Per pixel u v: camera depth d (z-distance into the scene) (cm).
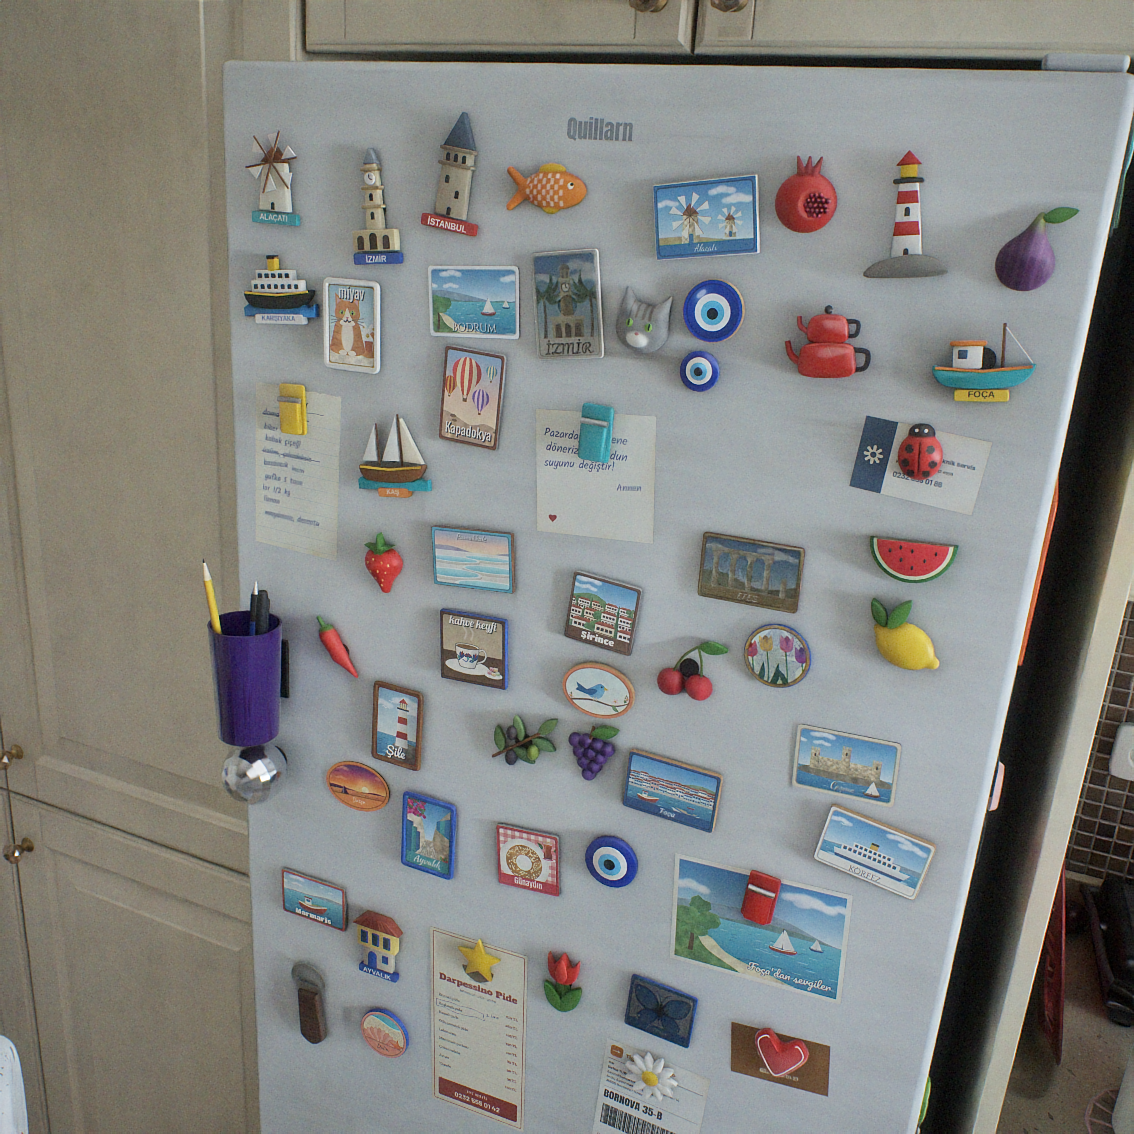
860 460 74.9
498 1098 105.4
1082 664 91.5
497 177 80.0
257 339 92.6
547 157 78.1
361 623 96.4
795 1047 89.0
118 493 128.9
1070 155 65.0
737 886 88.1
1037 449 70.1
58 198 120.5
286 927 111.0
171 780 139.3
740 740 84.4
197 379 119.4
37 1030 167.9
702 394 78.2
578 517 84.8
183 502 125.1
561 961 96.3
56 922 157.4
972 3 80.2
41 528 135.9
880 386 73.0
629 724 88.1
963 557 73.9
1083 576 104.9
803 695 81.3
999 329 69.1
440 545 90.0
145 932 149.3
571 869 94.4
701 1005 92.7
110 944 153.2
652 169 75.3
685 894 90.3
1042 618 145.7
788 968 88.2
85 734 143.1
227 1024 147.5
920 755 78.9
